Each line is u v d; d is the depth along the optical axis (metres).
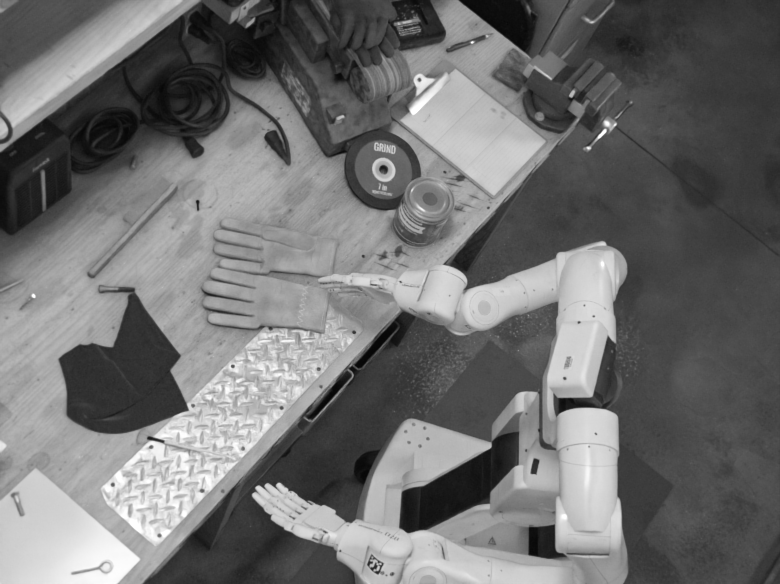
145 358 2.322
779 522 3.499
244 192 2.543
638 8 4.255
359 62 2.450
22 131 1.729
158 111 2.578
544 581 2.109
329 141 2.577
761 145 4.117
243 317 2.397
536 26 2.962
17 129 1.713
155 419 2.277
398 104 2.738
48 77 1.749
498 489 2.344
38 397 2.245
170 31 2.607
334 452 3.258
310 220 2.553
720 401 3.630
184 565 3.030
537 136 2.794
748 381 3.686
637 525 3.381
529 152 2.768
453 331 2.297
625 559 2.007
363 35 2.428
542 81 2.756
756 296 3.833
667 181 3.948
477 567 2.084
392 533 2.070
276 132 2.598
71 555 2.134
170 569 3.017
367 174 2.597
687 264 3.821
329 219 2.566
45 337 2.299
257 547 3.095
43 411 2.236
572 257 2.128
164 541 2.187
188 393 2.320
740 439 3.589
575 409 1.962
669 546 3.380
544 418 2.100
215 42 2.599
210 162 2.555
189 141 2.535
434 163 2.696
